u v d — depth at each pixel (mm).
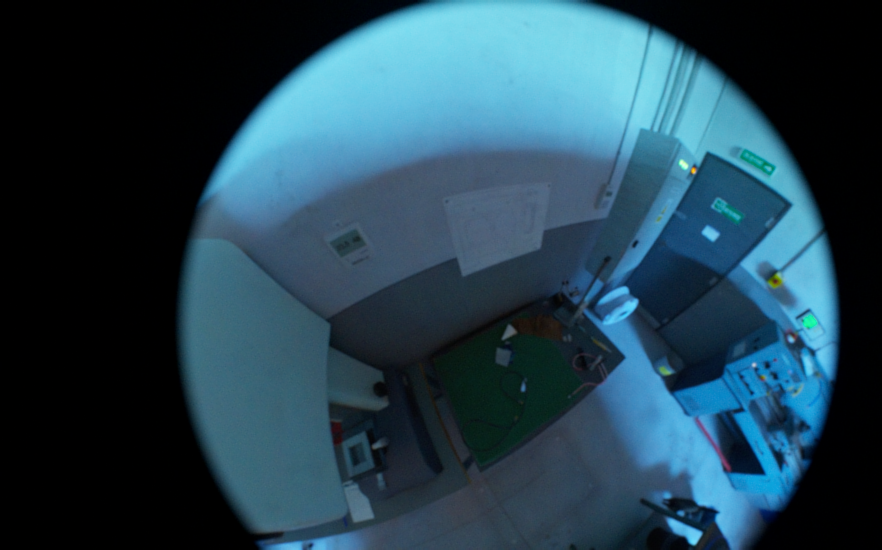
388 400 600
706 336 1324
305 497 99
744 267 761
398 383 645
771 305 610
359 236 301
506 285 822
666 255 1440
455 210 411
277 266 212
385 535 756
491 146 317
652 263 1635
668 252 1404
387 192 284
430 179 316
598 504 983
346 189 225
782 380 417
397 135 205
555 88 228
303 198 177
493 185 409
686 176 510
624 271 1121
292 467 109
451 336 893
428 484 539
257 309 143
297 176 142
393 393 618
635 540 642
